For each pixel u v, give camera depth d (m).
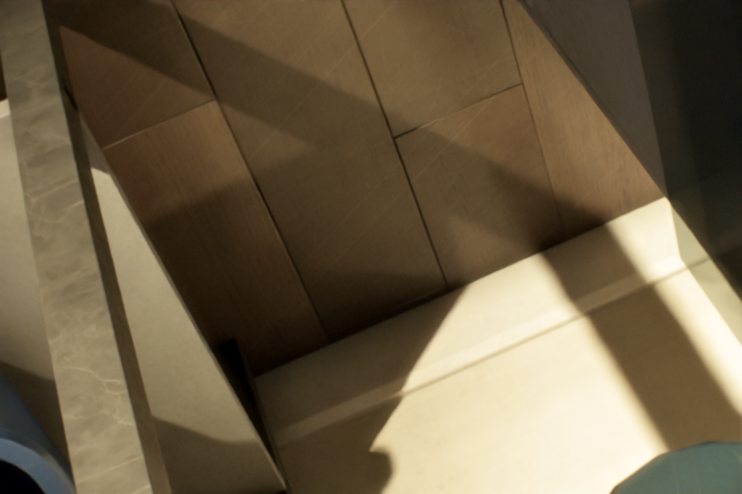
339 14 1.299
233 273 1.451
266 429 1.410
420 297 1.550
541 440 1.400
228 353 1.492
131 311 1.153
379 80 1.357
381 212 1.459
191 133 1.331
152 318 1.164
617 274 1.507
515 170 1.478
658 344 1.443
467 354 1.491
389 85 1.364
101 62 1.255
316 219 1.439
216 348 1.502
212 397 1.239
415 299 1.550
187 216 1.389
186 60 1.280
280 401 1.515
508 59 1.387
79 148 0.963
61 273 0.846
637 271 1.502
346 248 1.475
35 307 1.121
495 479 1.383
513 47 1.381
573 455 1.377
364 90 1.359
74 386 0.774
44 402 1.185
